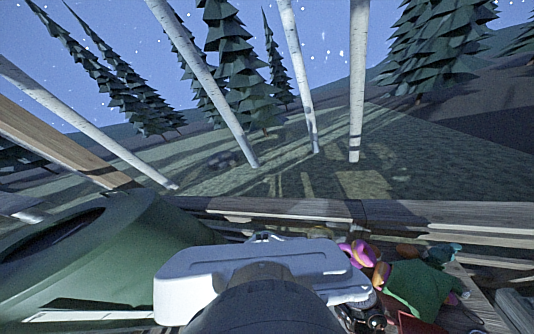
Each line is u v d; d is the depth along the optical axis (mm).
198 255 158
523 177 1518
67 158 685
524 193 1355
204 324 64
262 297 73
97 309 399
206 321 65
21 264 351
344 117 6135
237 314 64
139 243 450
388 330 370
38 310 326
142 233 462
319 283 128
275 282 86
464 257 683
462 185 1592
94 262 371
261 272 129
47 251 375
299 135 5011
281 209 659
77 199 3859
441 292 358
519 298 769
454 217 459
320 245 180
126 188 878
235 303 71
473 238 545
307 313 67
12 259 466
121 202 555
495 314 357
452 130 2865
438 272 392
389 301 417
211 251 166
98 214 625
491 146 2122
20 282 306
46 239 531
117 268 405
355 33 1319
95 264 372
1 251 420
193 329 64
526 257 648
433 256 429
